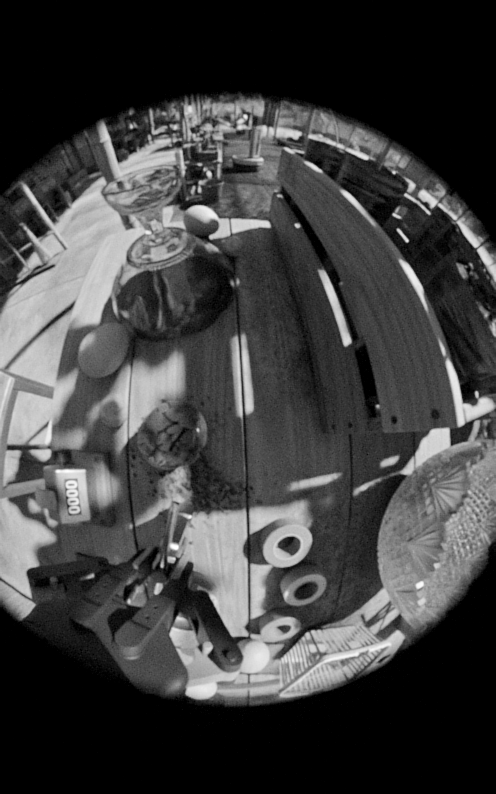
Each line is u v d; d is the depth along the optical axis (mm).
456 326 59
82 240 1337
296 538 191
